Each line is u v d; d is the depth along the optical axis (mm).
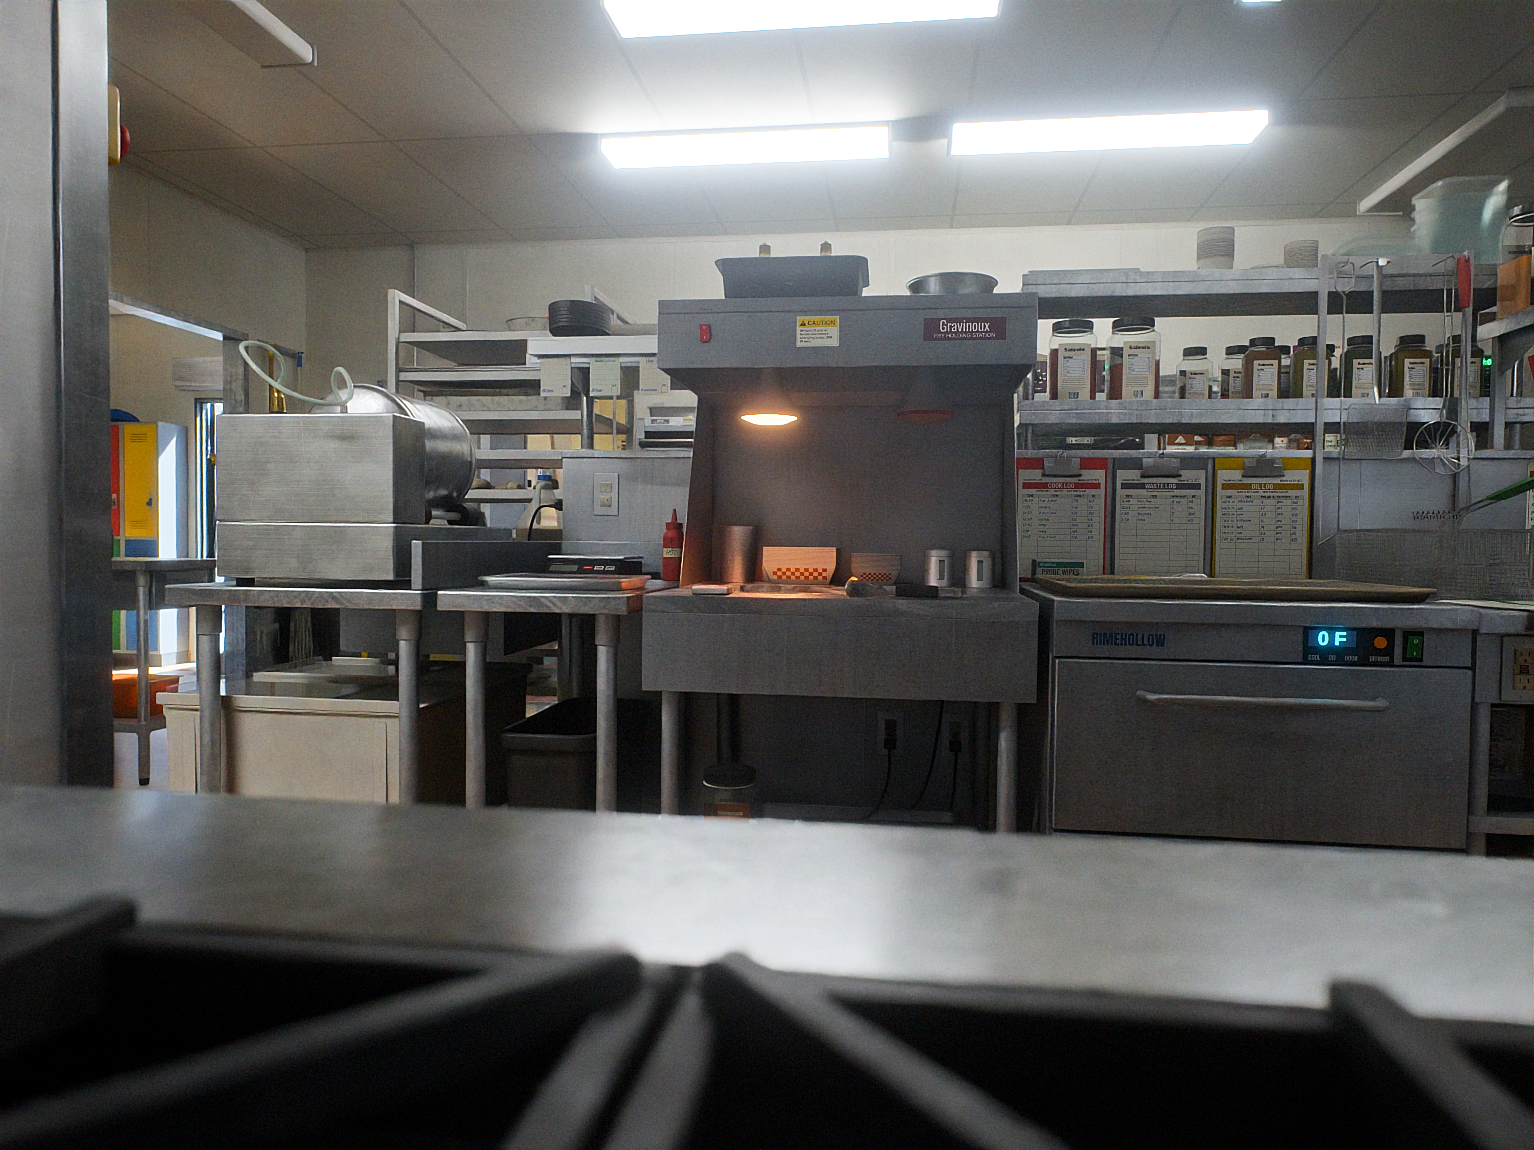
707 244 5558
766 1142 220
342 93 3812
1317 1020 209
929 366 2123
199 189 4898
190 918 262
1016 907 277
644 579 2191
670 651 1955
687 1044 196
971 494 2544
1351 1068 200
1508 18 3173
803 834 343
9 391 773
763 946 249
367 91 3793
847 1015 192
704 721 2718
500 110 3948
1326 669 1737
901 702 2644
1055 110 3888
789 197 4912
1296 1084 205
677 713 2008
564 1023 210
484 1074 199
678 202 5004
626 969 220
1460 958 246
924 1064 175
